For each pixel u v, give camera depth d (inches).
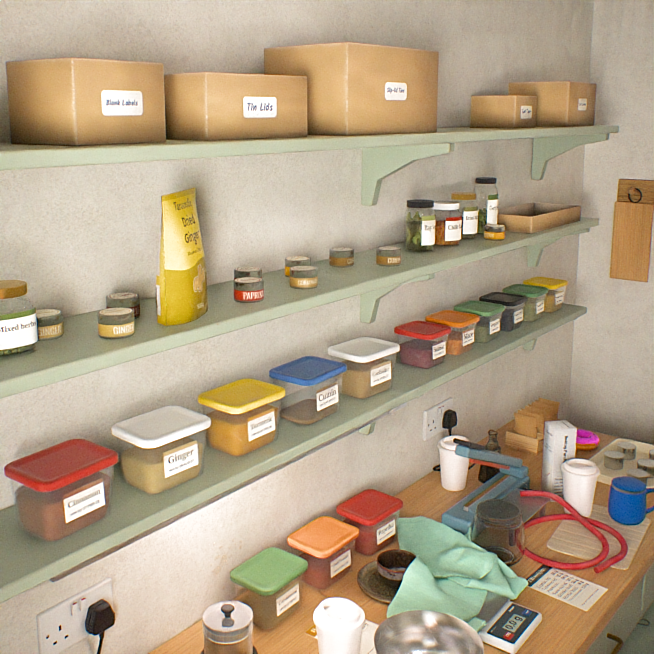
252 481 56.36
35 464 46.86
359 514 73.34
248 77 49.53
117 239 54.05
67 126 41.10
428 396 88.63
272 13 62.82
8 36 46.46
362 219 75.22
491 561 68.86
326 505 76.25
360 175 74.16
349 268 67.08
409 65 61.22
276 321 67.55
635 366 114.34
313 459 73.81
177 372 59.65
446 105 84.26
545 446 84.41
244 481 54.81
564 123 85.99
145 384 57.43
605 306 115.83
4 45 46.34
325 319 72.69
